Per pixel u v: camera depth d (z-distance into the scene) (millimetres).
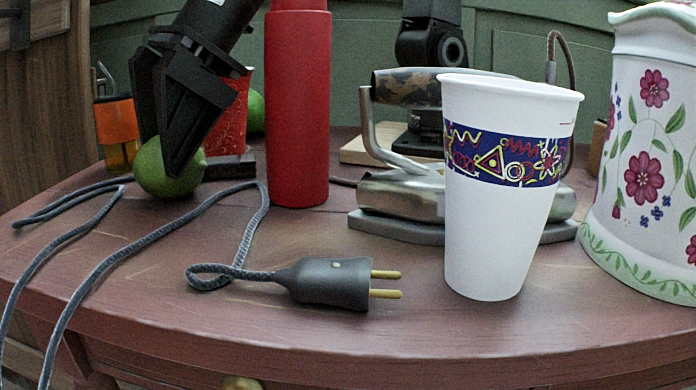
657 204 191
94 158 494
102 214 292
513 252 192
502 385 174
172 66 250
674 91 168
